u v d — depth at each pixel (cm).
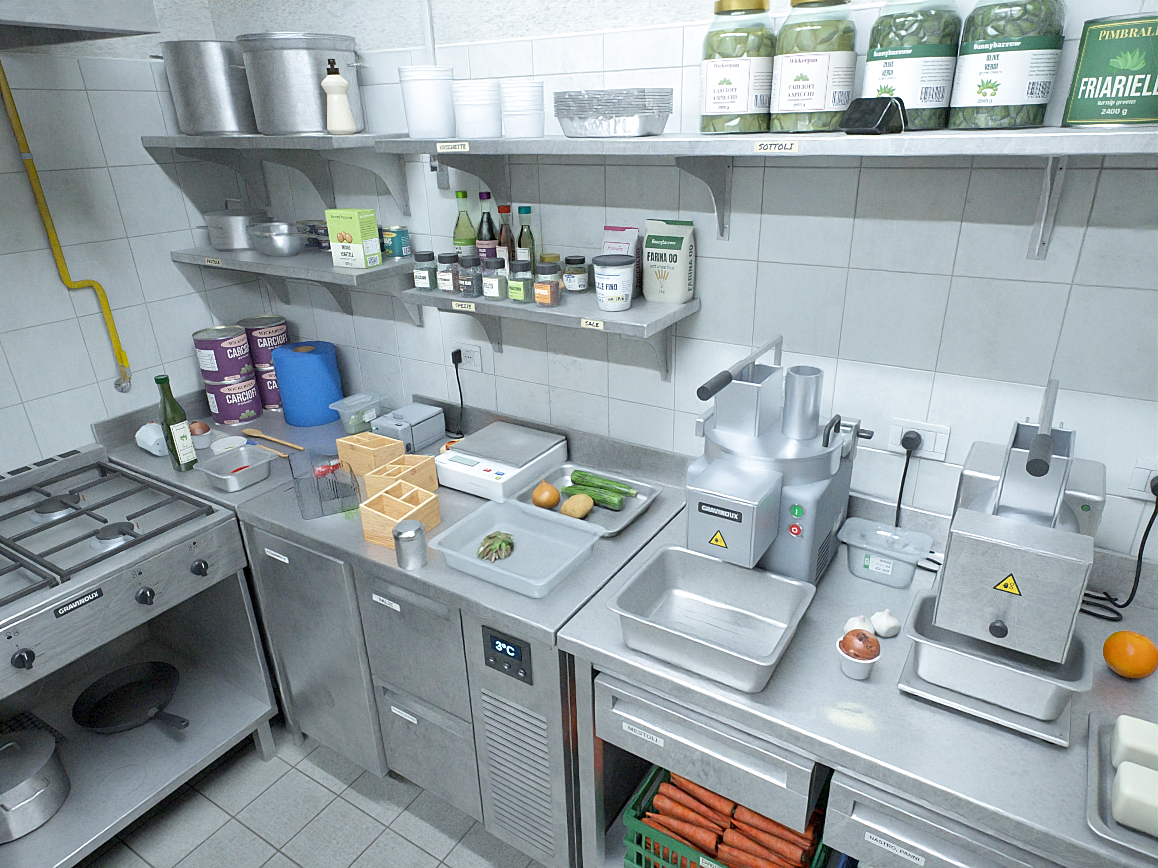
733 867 161.4
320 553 184.3
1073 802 109.3
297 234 221.3
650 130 152.6
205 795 223.6
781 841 162.6
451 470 200.5
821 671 135.1
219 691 234.2
